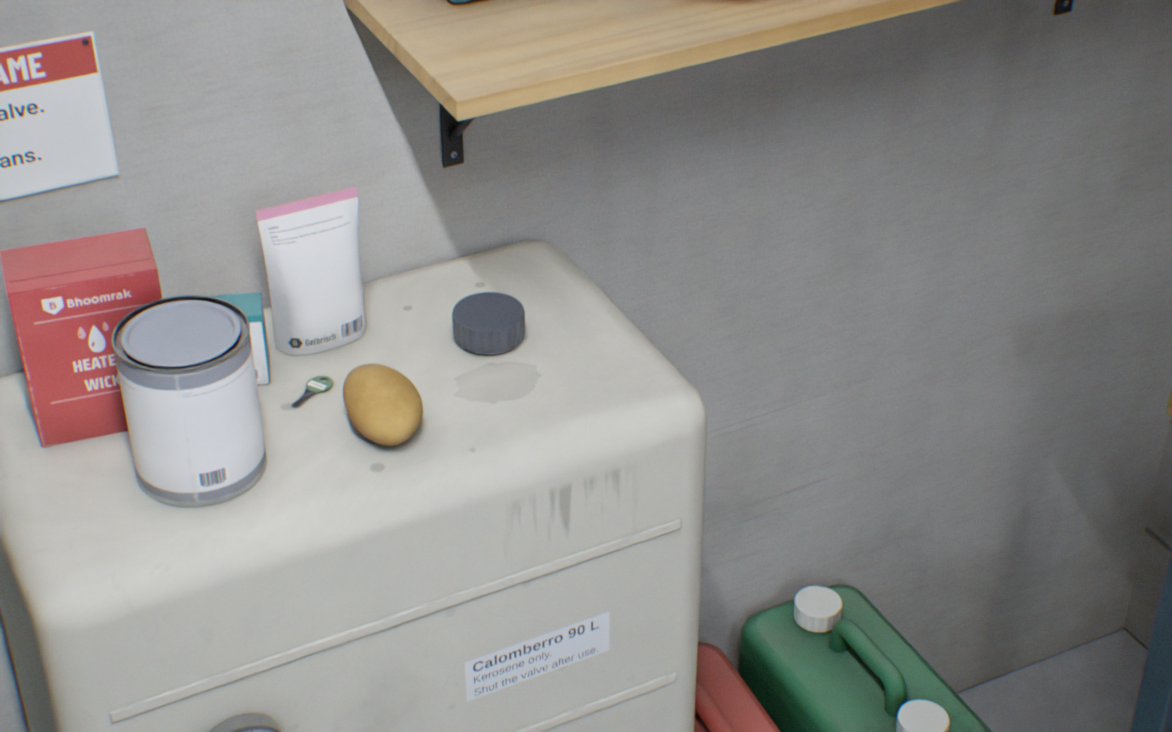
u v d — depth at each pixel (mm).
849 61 2007
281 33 1681
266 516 1537
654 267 2036
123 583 1483
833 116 2039
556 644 1741
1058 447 2546
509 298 1743
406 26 1604
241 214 1761
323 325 1706
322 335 1712
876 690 2276
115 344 1497
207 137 1702
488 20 1613
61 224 1682
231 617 1539
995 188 2217
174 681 1548
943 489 2481
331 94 1737
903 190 2149
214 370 1476
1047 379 2456
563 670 1766
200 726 1588
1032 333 2392
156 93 1656
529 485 1617
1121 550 2748
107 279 1540
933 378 2351
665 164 1966
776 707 2341
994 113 2150
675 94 1922
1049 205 2277
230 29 1656
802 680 2290
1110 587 2787
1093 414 2542
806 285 2159
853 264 2176
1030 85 2152
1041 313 2379
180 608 1509
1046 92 2170
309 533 1538
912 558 2530
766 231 2084
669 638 1813
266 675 1592
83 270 1547
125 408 1521
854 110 2048
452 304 1793
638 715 1854
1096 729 2693
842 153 2074
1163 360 2548
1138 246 2395
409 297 1803
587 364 1709
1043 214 2280
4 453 1610
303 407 1657
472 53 1561
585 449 1632
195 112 1683
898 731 2196
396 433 1581
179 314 1534
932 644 2658
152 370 1463
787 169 2049
